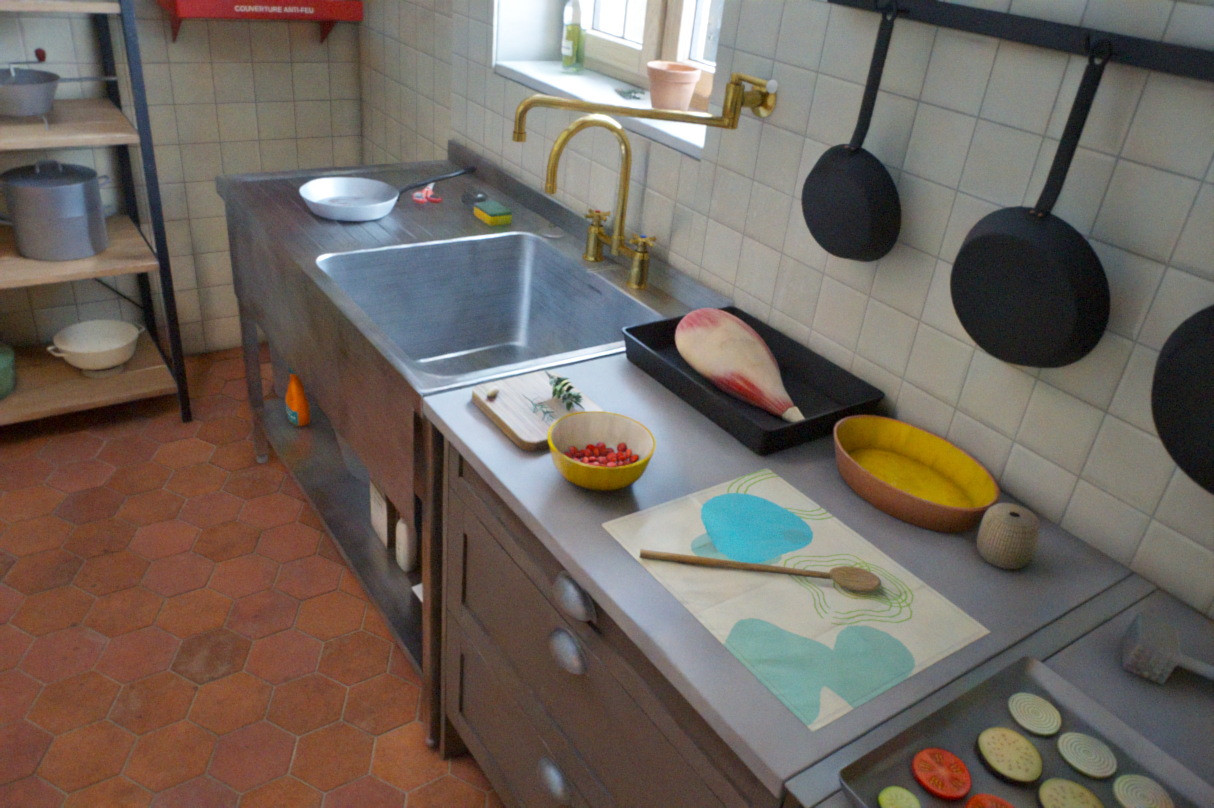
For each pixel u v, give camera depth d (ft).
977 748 3.216
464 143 8.929
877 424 4.960
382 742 6.559
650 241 6.620
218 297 11.081
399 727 6.701
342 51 10.605
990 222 4.158
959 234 4.664
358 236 7.120
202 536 8.302
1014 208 4.099
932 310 4.892
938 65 4.564
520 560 4.712
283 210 7.442
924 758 3.148
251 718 6.624
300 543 8.356
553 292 7.430
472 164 8.769
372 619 7.613
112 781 6.070
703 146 6.109
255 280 7.654
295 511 8.757
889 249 4.848
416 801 6.171
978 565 4.195
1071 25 3.892
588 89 7.481
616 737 4.300
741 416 4.809
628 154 6.493
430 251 7.138
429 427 5.238
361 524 7.643
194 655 7.079
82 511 8.435
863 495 4.555
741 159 5.840
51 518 8.307
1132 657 3.627
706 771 3.669
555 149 6.145
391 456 5.727
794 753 3.152
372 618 7.623
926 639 3.720
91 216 8.839
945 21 4.359
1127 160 3.923
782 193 5.610
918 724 3.229
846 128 5.110
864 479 4.491
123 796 5.983
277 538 8.384
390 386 5.478
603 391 5.282
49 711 6.501
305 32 10.283
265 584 7.846
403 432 5.457
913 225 4.879
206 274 10.874
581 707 4.540
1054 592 4.078
